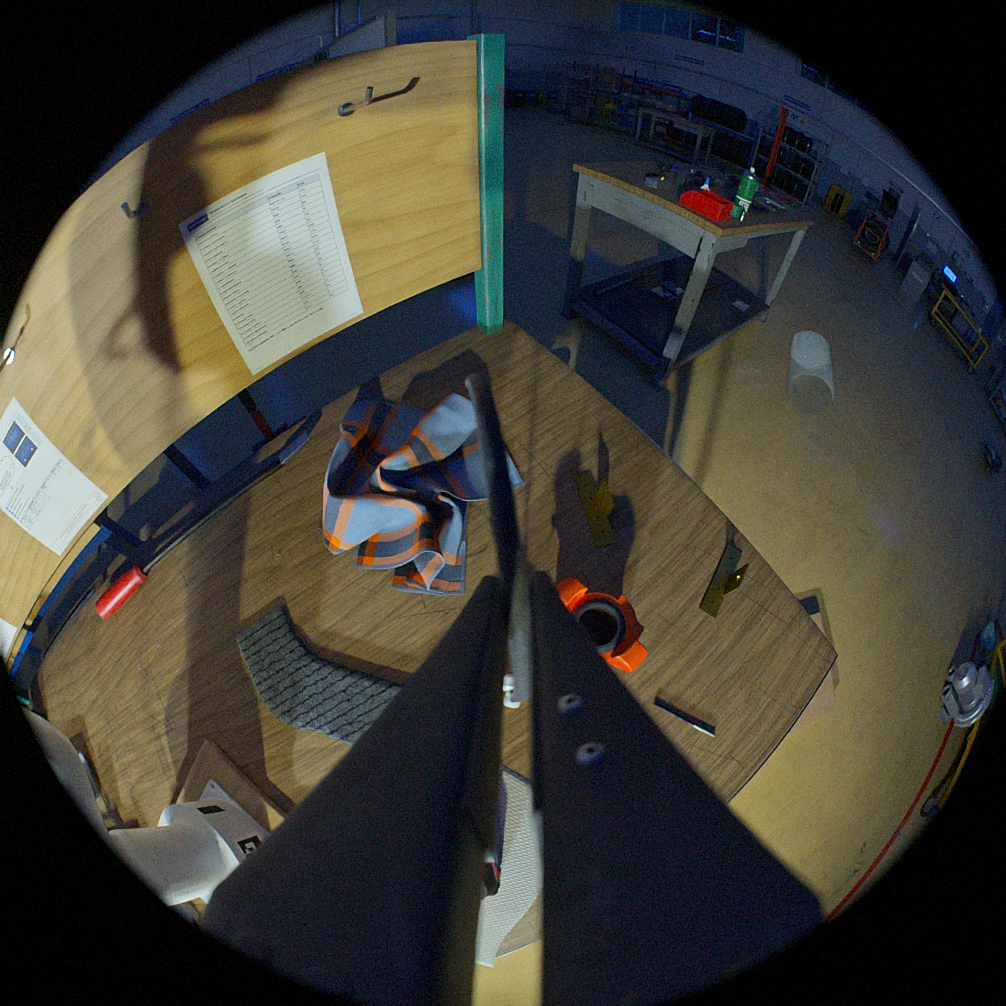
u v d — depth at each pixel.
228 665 0.348
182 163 0.140
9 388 0.103
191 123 0.111
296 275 0.322
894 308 2.782
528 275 2.135
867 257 3.684
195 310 0.266
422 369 0.545
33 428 0.158
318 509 0.441
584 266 2.213
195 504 0.441
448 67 0.206
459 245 0.422
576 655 0.063
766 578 0.406
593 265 2.225
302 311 0.360
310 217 0.281
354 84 0.180
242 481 0.458
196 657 0.346
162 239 0.184
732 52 3.270
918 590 1.223
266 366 0.377
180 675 0.332
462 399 0.456
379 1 2.408
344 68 0.157
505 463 0.092
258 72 2.917
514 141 4.232
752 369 1.831
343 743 0.322
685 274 2.013
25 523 0.183
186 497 1.138
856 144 3.058
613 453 0.482
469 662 0.064
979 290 2.350
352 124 0.220
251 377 0.373
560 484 0.461
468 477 0.454
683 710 0.342
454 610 0.392
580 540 0.429
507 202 2.757
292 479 0.460
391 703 0.055
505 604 0.090
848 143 3.247
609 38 5.170
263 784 0.287
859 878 0.499
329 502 0.375
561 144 4.208
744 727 0.327
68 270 0.112
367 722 0.328
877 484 1.516
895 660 1.077
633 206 1.226
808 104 3.194
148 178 0.123
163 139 0.102
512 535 0.087
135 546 0.572
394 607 0.392
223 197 0.201
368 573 0.408
